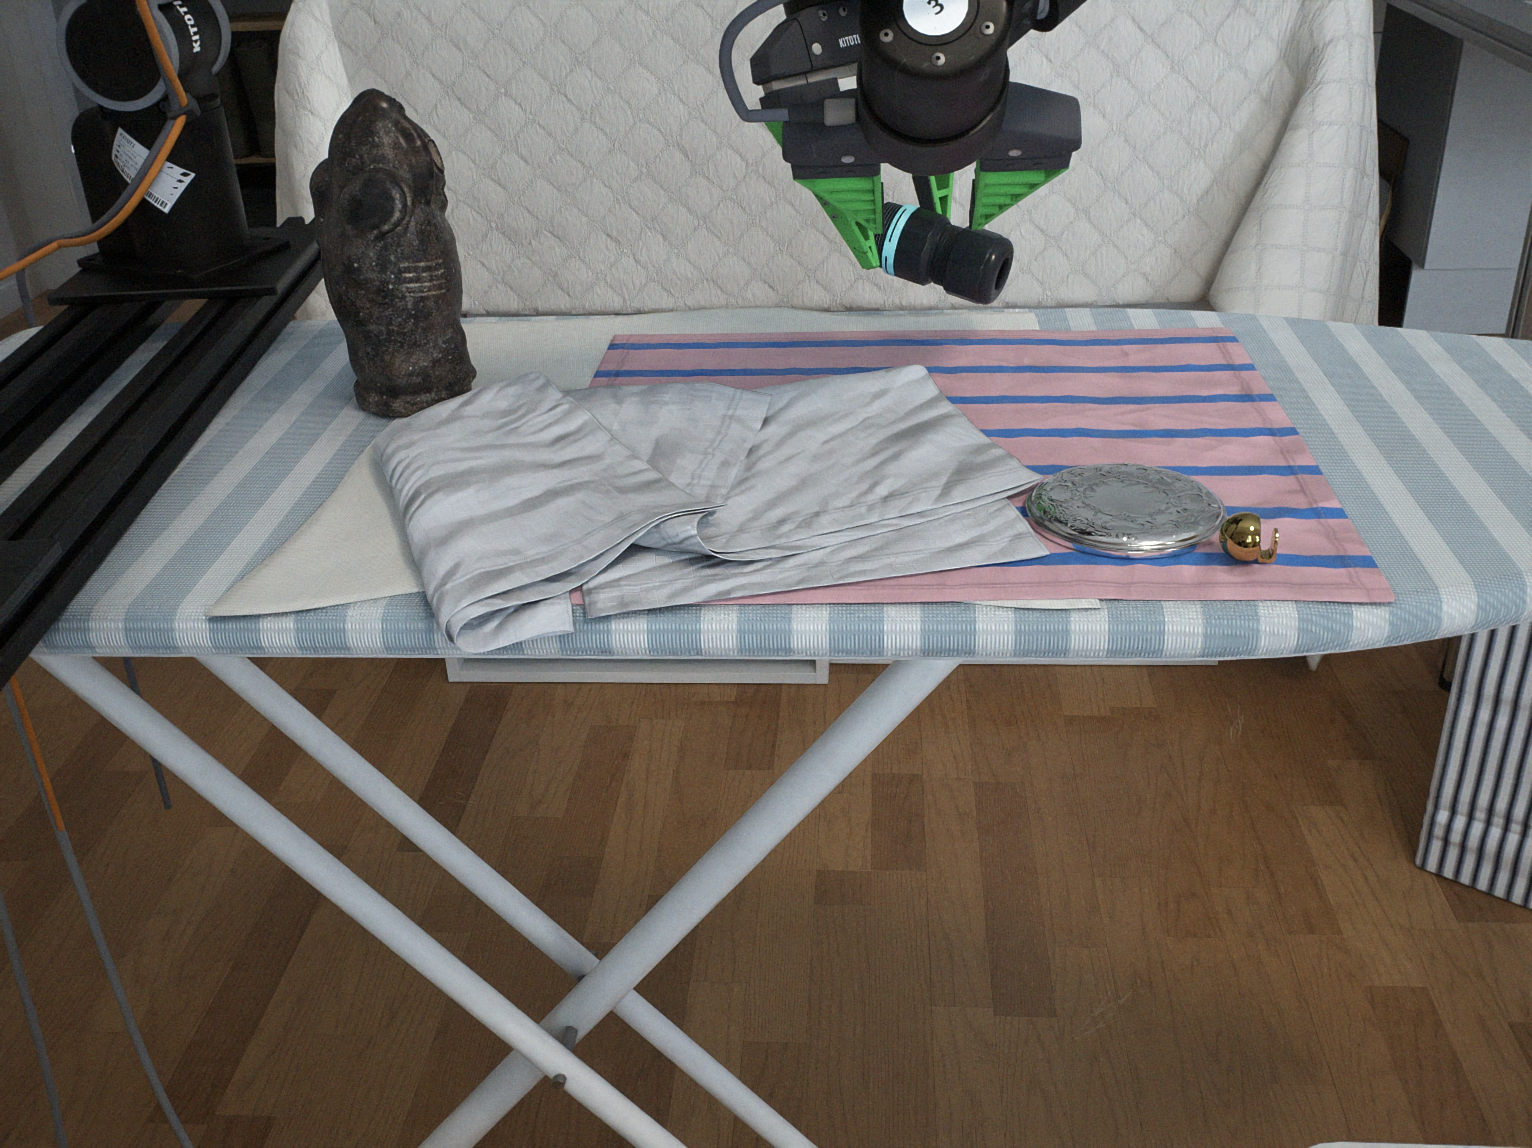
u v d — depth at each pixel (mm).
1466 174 3118
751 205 1806
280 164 1850
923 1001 1611
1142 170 1751
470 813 1939
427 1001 1642
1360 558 572
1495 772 1656
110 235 868
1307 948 1658
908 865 1811
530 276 1867
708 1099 1504
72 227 4019
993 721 2075
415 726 2123
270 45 4872
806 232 1816
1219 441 674
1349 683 2122
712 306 1866
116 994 1107
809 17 744
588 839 1881
